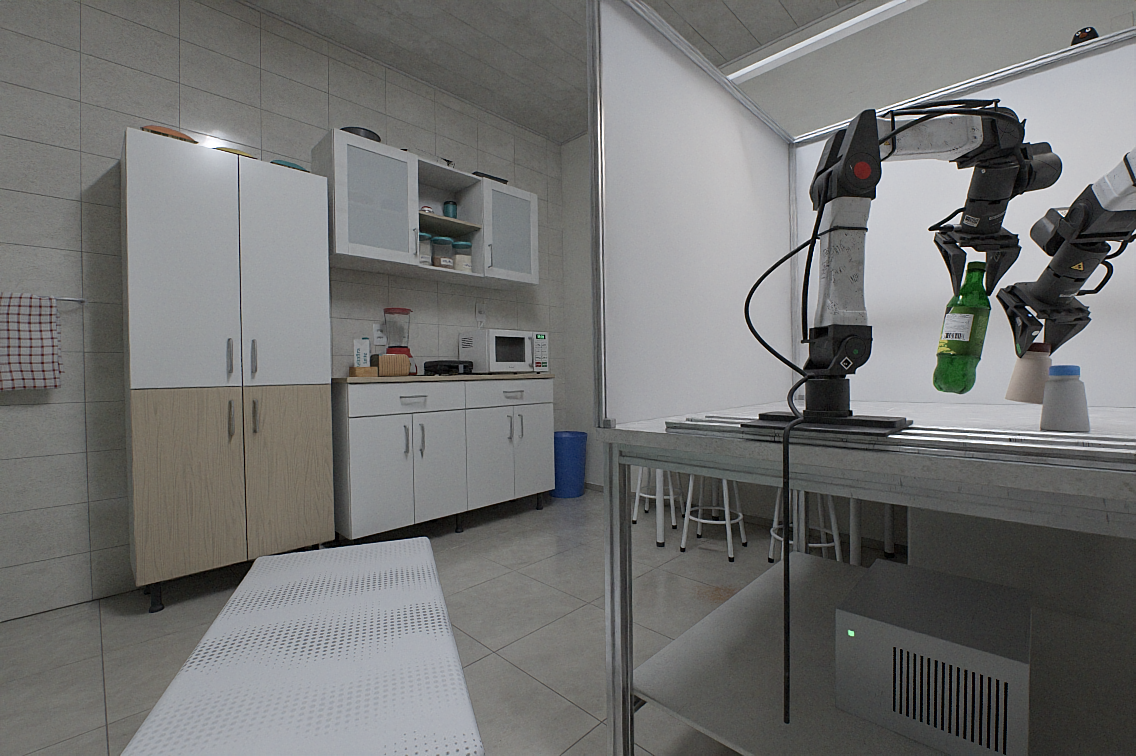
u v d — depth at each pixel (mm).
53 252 1821
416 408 2434
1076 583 1373
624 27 1050
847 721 875
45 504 1803
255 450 1983
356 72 2653
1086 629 1151
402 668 1199
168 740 960
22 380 1712
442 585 2016
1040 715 870
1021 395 854
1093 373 1223
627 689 974
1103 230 709
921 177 1474
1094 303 1219
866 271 1587
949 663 787
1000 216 768
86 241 1888
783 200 1695
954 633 810
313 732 980
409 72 2852
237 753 924
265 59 2336
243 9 2267
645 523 2802
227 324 1915
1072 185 1242
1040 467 518
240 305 2000
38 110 1788
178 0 2090
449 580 2065
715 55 2742
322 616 1461
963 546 1558
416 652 1271
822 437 689
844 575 1503
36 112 1785
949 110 653
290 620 1438
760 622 1234
